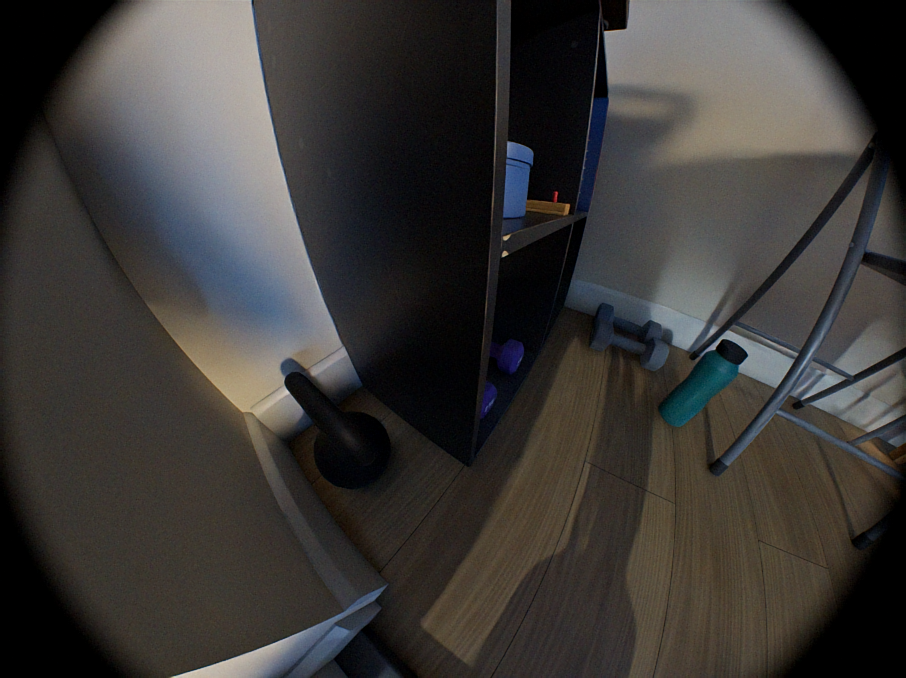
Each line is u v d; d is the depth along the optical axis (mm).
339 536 217
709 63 170
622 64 279
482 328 146
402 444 366
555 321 658
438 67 67
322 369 378
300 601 88
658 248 479
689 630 96
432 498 290
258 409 290
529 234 155
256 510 135
